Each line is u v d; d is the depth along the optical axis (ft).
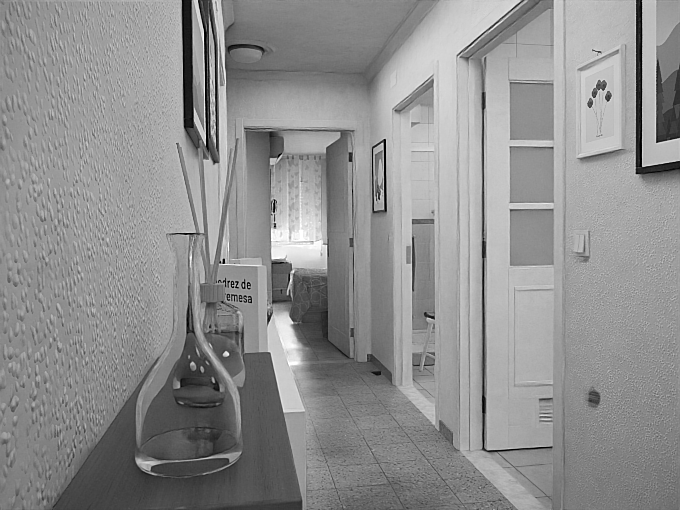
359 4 11.562
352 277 17.465
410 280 14.431
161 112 2.693
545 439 10.182
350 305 17.480
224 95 11.714
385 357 15.478
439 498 8.338
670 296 5.025
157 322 2.472
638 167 5.327
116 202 1.717
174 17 3.261
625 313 5.633
